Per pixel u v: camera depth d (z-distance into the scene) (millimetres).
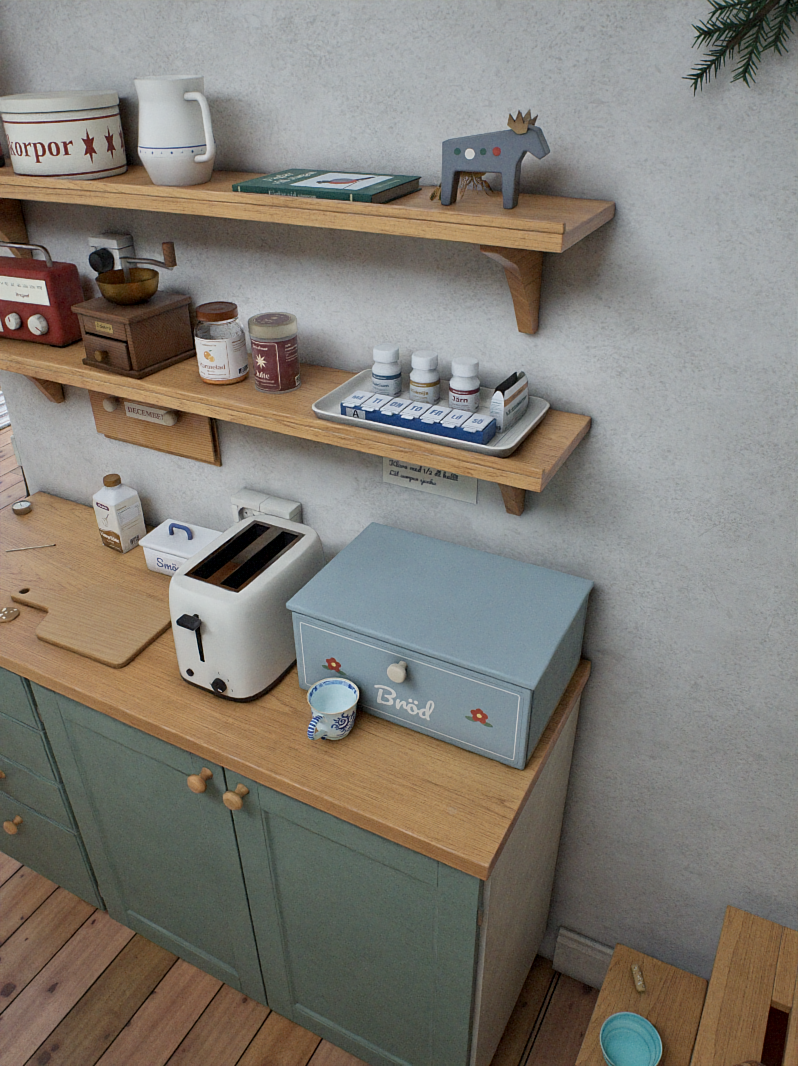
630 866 1575
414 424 1107
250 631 1240
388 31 1050
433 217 920
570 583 1267
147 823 1519
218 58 1179
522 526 1320
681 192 981
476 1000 1303
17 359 1381
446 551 1346
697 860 1486
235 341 1256
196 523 1694
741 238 974
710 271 1008
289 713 1283
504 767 1186
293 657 1359
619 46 937
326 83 1122
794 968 1336
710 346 1051
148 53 1228
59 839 1746
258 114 1192
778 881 1420
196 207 1063
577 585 1262
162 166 1124
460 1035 1340
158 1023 1728
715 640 1252
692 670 1298
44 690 1444
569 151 1019
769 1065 1544
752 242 970
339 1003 1507
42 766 1605
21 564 1642
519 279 1046
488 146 947
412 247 1180
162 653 1407
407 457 1096
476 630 1174
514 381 1156
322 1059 1666
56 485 1863
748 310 1009
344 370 1338
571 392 1172
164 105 1088
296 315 1331
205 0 1145
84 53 1280
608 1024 1436
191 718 1276
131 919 1772
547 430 1134
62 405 1718
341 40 1084
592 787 1522
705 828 1441
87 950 1869
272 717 1276
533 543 1326
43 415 1765
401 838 1105
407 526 1433
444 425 1077
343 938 1379
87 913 1949
